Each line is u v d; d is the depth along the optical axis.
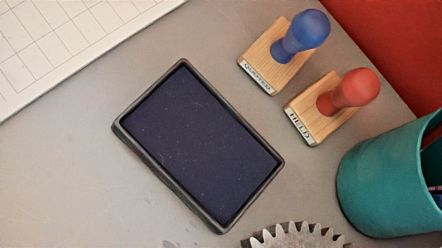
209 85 0.372
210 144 0.365
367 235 0.399
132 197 0.347
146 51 0.376
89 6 0.362
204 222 0.358
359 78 0.351
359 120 0.427
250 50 0.389
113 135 0.353
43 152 0.334
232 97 0.391
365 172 0.369
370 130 0.428
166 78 0.370
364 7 0.424
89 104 0.352
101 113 0.354
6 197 0.319
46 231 0.322
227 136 0.371
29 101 0.332
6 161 0.324
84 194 0.337
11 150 0.327
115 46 0.366
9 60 0.333
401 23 0.408
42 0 0.351
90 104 0.352
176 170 0.352
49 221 0.325
